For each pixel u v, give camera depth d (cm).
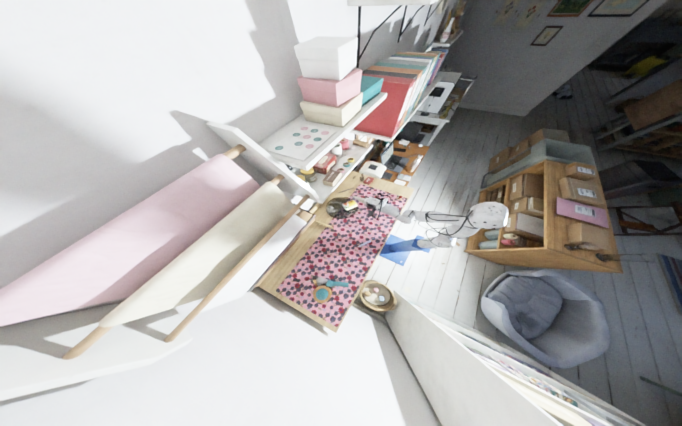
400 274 166.2
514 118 314.2
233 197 42.8
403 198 119.1
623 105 304.6
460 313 145.4
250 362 46.6
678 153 225.5
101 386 29.3
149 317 39.1
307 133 49.4
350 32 56.4
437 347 71.8
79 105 21.8
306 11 40.2
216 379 38.5
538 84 268.7
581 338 110.8
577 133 279.2
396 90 67.5
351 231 106.3
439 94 184.1
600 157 244.7
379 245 100.0
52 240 26.0
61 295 24.8
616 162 237.5
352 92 46.3
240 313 65.8
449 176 238.2
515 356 99.4
